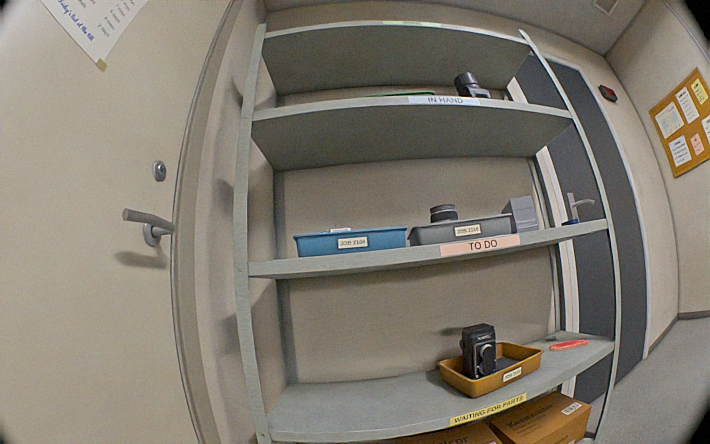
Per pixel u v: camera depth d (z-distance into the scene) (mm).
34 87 96
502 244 484
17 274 99
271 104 956
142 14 265
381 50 758
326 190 862
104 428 153
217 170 676
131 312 301
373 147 769
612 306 712
